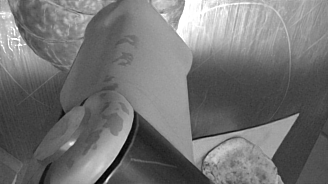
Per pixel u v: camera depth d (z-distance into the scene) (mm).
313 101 359
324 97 367
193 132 279
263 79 286
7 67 165
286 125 356
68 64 128
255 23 239
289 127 363
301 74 313
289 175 453
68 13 114
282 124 350
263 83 289
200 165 313
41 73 176
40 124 195
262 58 267
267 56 269
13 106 179
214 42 229
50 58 127
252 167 312
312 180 773
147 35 54
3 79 168
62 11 114
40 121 194
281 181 430
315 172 760
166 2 129
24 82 174
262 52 263
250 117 312
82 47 55
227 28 227
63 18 114
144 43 51
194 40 218
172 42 62
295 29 267
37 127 195
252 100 296
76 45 121
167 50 58
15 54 163
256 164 311
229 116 292
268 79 290
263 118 325
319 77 334
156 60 50
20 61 167
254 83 282
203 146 296
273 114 331
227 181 309
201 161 310
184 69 60
